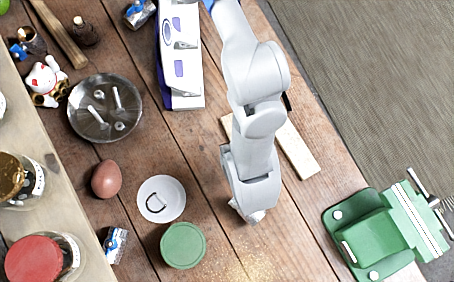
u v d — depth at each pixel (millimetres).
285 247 916
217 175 943
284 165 953
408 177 1848
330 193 943
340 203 925
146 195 927
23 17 1007
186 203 929
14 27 1001
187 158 949
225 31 572
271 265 907
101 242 906
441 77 1948
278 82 542
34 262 597
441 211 1823
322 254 915
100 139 940
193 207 927
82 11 1015
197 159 950
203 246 842
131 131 958
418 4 2020
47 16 984
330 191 944
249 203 755
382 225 840
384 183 1839
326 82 1927
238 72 528
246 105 583
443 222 886
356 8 2006
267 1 2009
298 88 992
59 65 985
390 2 2018
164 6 923
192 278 896
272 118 595
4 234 715
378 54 1961
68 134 952
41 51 978
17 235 716
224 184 940
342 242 863
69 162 939
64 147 946
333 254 916
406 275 911
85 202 922
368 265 844
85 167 938
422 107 1917
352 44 1967
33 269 595
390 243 838
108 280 705
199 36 991
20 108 761
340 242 877
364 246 850
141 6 960
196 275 898
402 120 1901
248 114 583
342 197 942
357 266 865
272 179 744
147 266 898
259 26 1022
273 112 587
